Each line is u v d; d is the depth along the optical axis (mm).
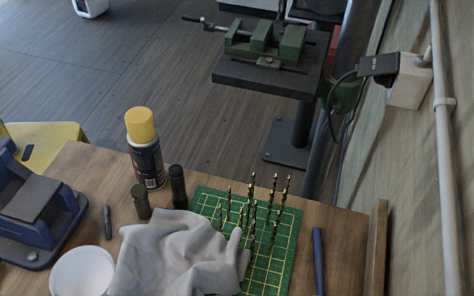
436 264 472
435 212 516
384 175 892
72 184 835
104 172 858
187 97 2361
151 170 774
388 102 732
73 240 748
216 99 2351
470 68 514
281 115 2264
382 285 633
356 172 1372
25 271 707
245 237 753
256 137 2147
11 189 703
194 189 829
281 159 2018
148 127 701
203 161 2031
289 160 2014
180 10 3032
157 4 3090
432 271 479
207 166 2010
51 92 2382
